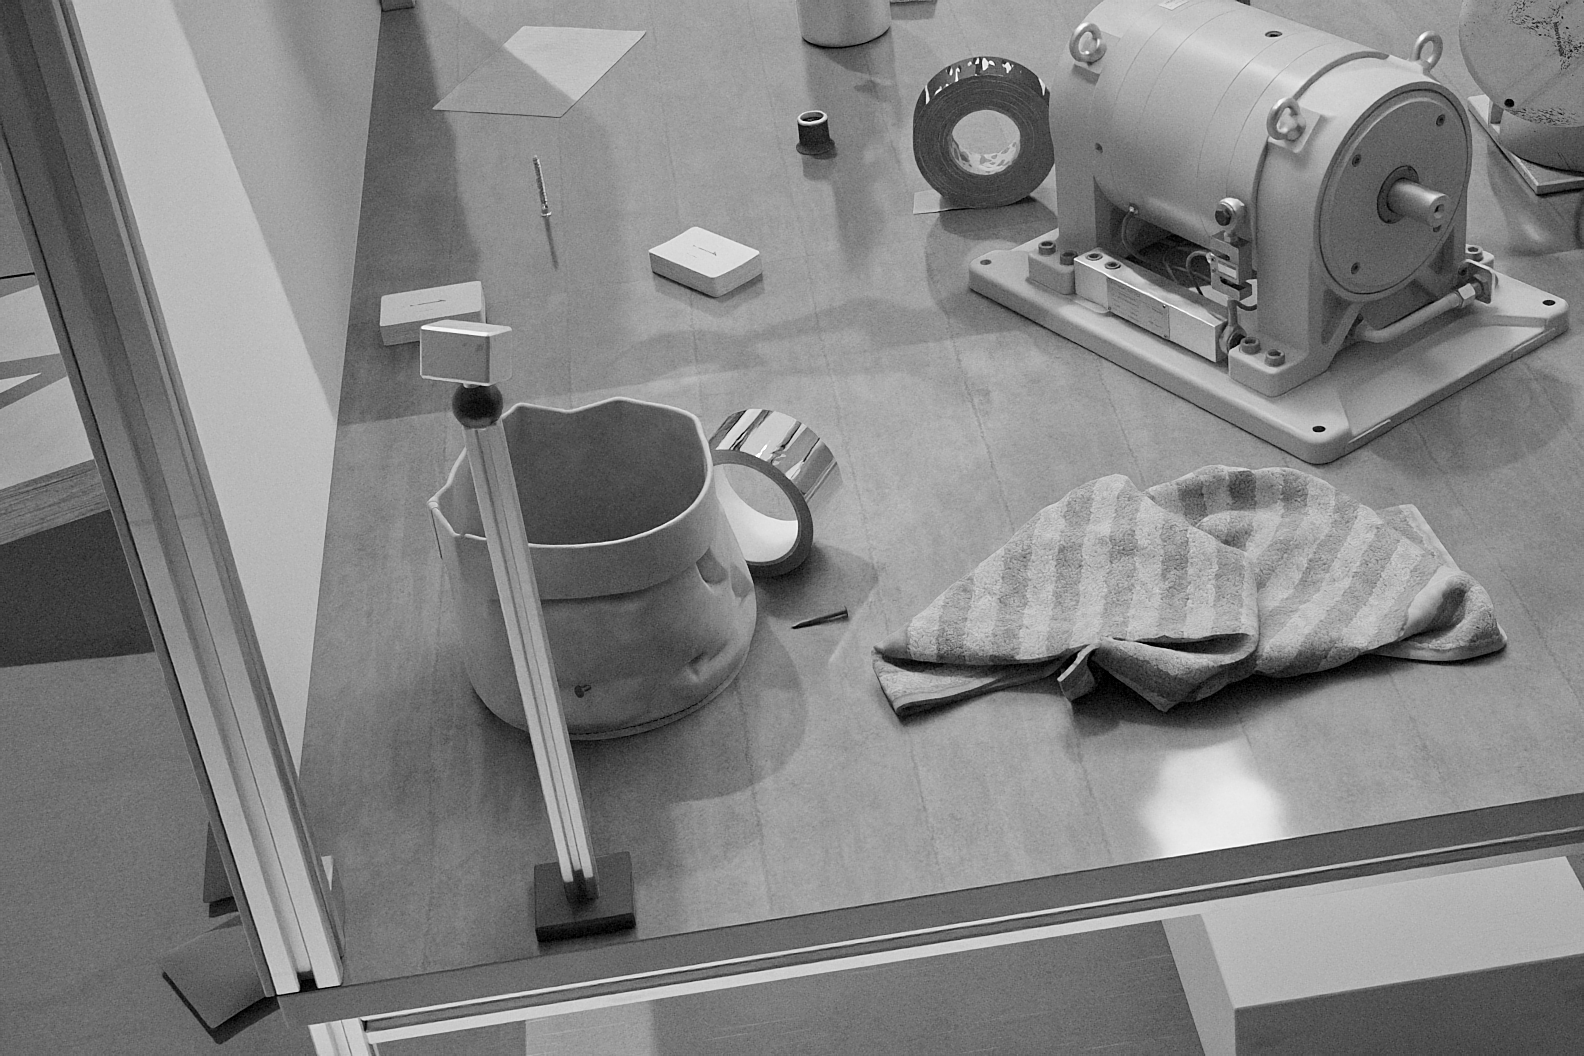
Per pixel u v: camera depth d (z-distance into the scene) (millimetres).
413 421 2050
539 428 1758
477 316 2156
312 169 2136
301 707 1720
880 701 1672
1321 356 1897
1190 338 1949
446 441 2017
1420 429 1870
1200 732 1607
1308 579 1718
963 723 1643
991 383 1996
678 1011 2349
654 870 1557
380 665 1771
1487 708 1595
